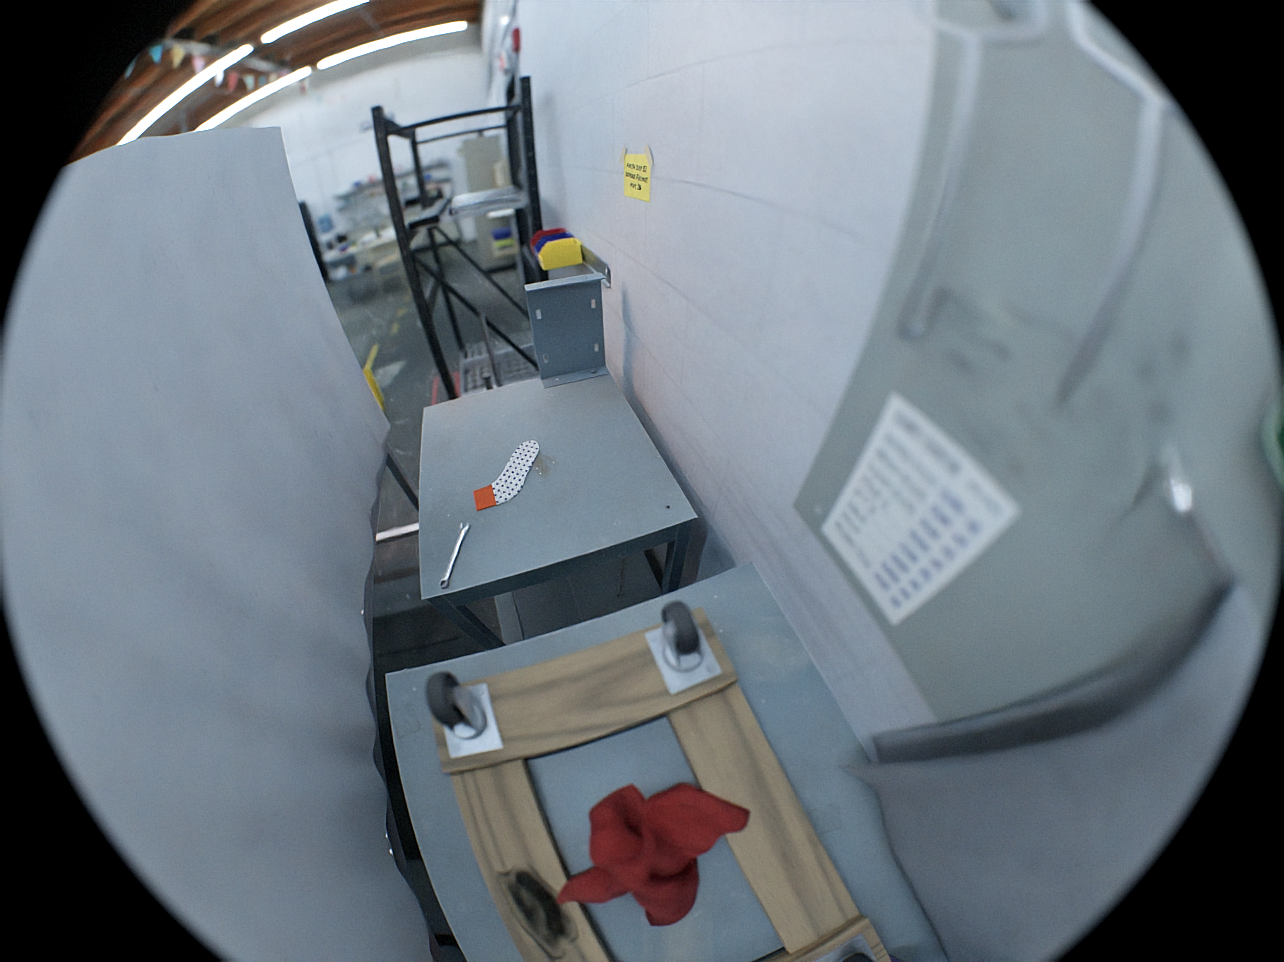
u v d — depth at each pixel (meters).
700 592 0.636
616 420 0.948
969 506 0.237
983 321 0.187
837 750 0.433
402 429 2.226
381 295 4.105
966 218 0.165
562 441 0.895
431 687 0.375
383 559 1.573
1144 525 0.091
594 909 0.277
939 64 0.105
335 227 4.976
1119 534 0.110
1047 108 0.061
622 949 0.227
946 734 0.254
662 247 0.651
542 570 0.686
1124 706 0.072
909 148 0.184
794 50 0.210
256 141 0.315
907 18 0.097
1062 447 0.151
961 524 0.247
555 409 0.979
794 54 0.213
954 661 0.261
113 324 0.122
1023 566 0.191
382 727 1.048
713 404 0.661
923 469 0.277
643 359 0.938
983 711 0.220
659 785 0.419
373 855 0.307
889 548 0.335
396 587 1.480
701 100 0.373
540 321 0.937
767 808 0.365
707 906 0.279
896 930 0.177
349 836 0.290
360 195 4.803
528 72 1.195
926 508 0.282
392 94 3.645
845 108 0.211
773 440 0.519
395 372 2.729
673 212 0.568
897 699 0.360
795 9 0.169
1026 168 0.103
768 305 0.438
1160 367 0.068
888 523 0.331
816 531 0.451
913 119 0.164
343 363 0.848
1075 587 0.144
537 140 1.399
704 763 0.419
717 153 0.402
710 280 0.542
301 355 0.634
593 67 0.605
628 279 0.869
